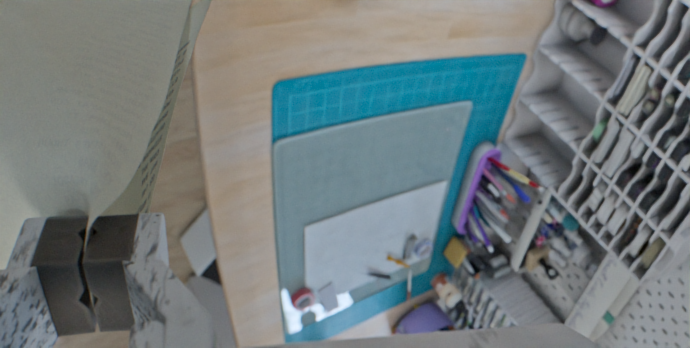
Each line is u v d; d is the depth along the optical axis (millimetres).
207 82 432
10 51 62
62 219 66
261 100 505
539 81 882
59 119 67
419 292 1165
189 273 1380
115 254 69
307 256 768
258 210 626
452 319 1335
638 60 723
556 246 1038
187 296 71
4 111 59
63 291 64
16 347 56
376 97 640
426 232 991
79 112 70
